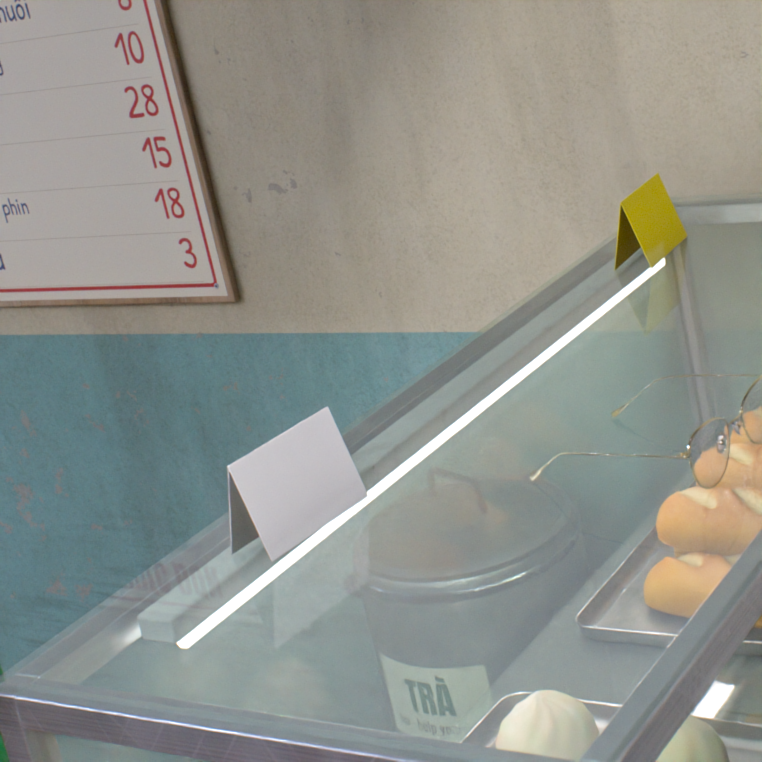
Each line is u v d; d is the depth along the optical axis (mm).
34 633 2716
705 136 1815
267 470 1102
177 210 2231
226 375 2304
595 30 1842
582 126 1889
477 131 1964
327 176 2101
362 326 2150
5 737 1006
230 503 1092
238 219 2200
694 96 1806
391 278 2101
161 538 2482
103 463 2495
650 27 1806
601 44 1843
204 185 2193
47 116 2300
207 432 2359
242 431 2323
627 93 1846
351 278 2134
